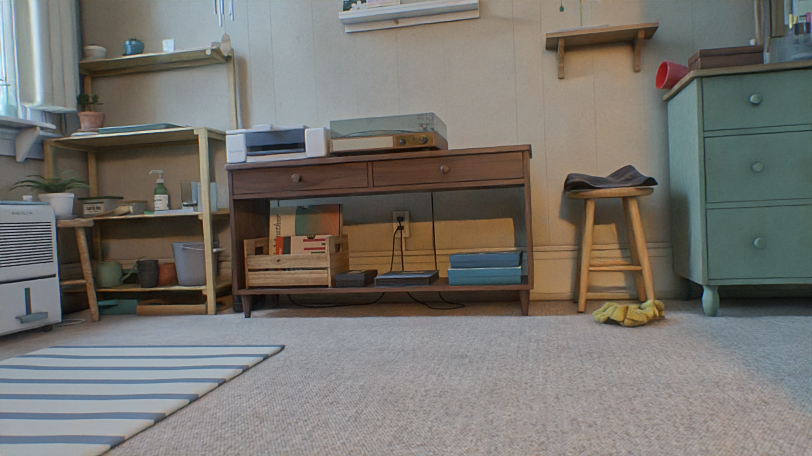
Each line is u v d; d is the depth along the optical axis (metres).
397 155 2.276
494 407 1.199
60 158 2.894
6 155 2.594
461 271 2.264
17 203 2.214
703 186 2.025
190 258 2.662
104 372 1.615
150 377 1.537
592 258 2.553
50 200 2.482
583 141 2.558
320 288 2.377
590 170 2.556
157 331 2.254
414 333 1.995
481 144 2.649
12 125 2.557
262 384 1.447
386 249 2.757
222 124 2.907
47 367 1.704
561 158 2.579
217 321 2.426
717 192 2.018
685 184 2.213
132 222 2.982
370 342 1.882
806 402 1.147
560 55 2.506
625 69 2.512
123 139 2.792
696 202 2.069
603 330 1.908
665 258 2.492
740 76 1.991
